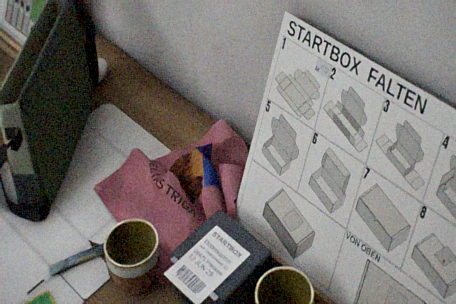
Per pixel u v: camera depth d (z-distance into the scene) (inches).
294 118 49.87
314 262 49.39
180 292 50.29
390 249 45.85
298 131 49.71
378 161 46.10
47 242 54.24
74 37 59.58
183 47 61.95
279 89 50.53
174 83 65.10
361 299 47.29
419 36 43.88
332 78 47.89
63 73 57.65
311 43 48.76
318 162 48.84
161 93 64.36
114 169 58.61
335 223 48.24
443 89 44.13
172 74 64.77
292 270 47.65
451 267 43.44
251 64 56.31
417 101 44.30
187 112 62.61
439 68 43.74
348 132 47.33
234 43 56.81
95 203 56.42
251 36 55.03
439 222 43.78
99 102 64.07
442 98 44.44
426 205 44.24
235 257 48.43
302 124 49.49
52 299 50.75
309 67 48.94
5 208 56.61
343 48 47.28
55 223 55.36
